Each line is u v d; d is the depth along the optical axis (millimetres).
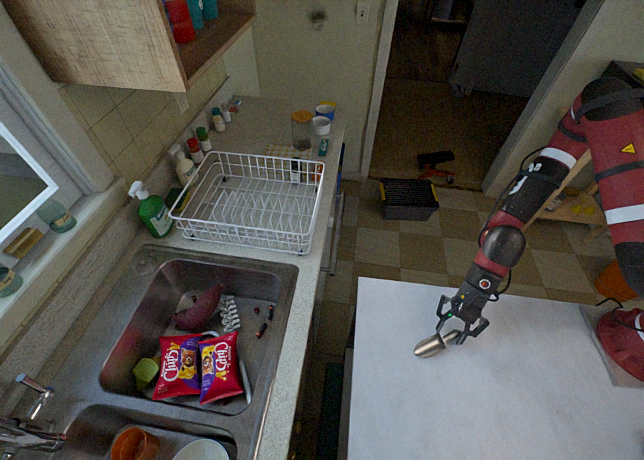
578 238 2120
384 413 720
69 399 648
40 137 657
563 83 1666
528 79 3348
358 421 709
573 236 2131
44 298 693
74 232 718
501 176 2207
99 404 644
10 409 627
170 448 730
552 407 732
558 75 1648
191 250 909
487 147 2828
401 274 1911
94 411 659
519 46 3149
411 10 5813
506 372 783
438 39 4753
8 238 630
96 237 817
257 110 1459
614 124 628
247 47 1695
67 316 740
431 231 2143
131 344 778
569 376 778
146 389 814
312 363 1555
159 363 810
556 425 707
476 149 2803
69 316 745
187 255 898
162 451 726
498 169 2200
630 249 604
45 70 629
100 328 750
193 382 781
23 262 658
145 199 849
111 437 734
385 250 2030
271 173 1147
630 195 600
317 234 960
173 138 1114
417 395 746
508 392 752
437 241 2085
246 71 1728
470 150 2791
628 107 620
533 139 1963
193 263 895
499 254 738
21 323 648
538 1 2839
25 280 628
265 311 967
